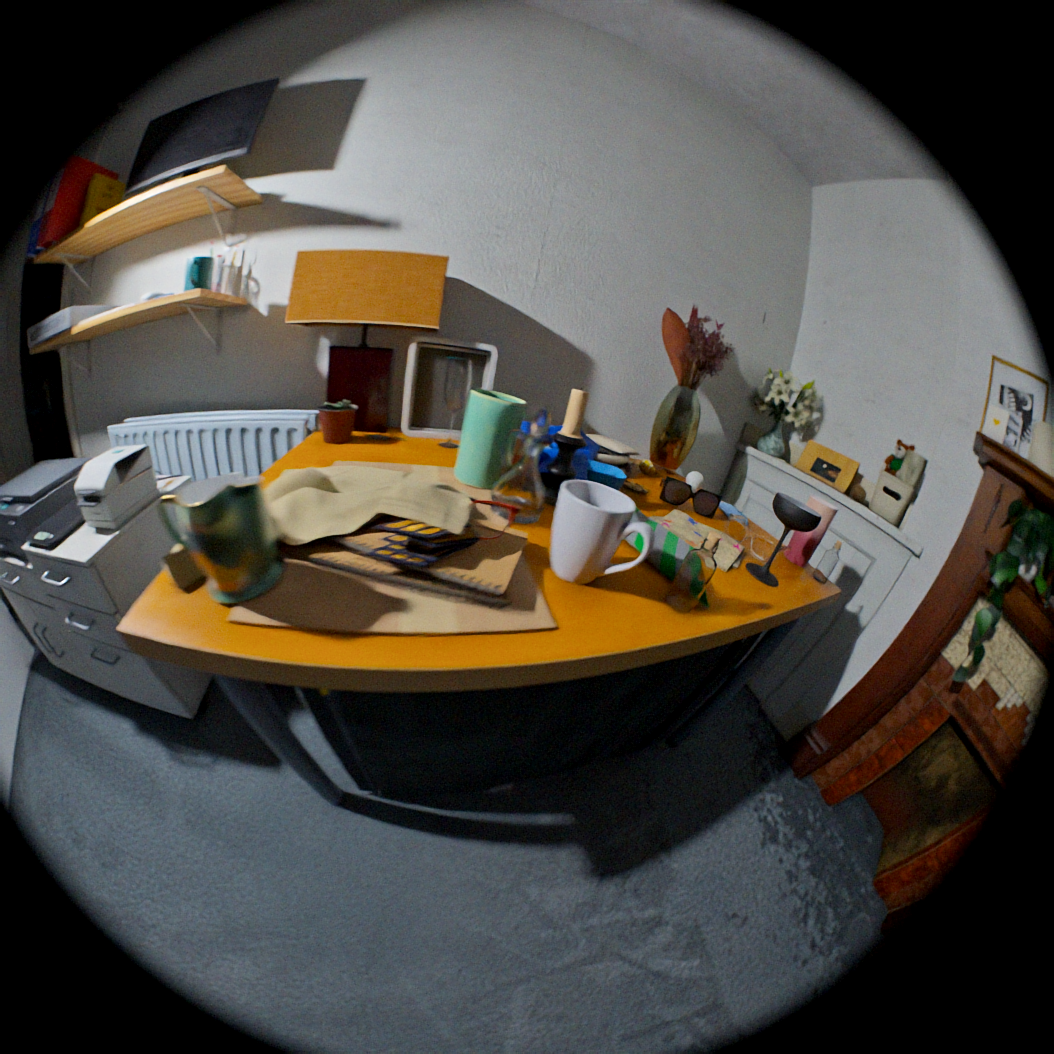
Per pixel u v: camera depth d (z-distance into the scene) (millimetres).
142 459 423
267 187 417
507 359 873
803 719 739
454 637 255
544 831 576
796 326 937
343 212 540
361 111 347
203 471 661
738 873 386
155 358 557
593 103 408
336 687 216
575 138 499
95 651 336
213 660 178
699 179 577
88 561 267
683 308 860
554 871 476
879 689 458
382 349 680
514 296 777
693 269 782
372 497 379
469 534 336
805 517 352
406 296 596
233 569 209
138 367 541
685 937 258
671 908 346
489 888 428
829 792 498
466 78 326
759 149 442
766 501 1072
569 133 487
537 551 401
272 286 598
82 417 497
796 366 1014
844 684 627
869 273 478
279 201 459
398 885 399
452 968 230
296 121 304
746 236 705
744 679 628
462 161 520
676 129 452
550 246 708
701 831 539
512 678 249
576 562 329
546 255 722
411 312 617
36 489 219
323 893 327
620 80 330
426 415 798
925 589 396
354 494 376
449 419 821
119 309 312
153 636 157
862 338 637
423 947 269
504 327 821
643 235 708
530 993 178
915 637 380
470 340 823
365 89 293
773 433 1050
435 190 562
